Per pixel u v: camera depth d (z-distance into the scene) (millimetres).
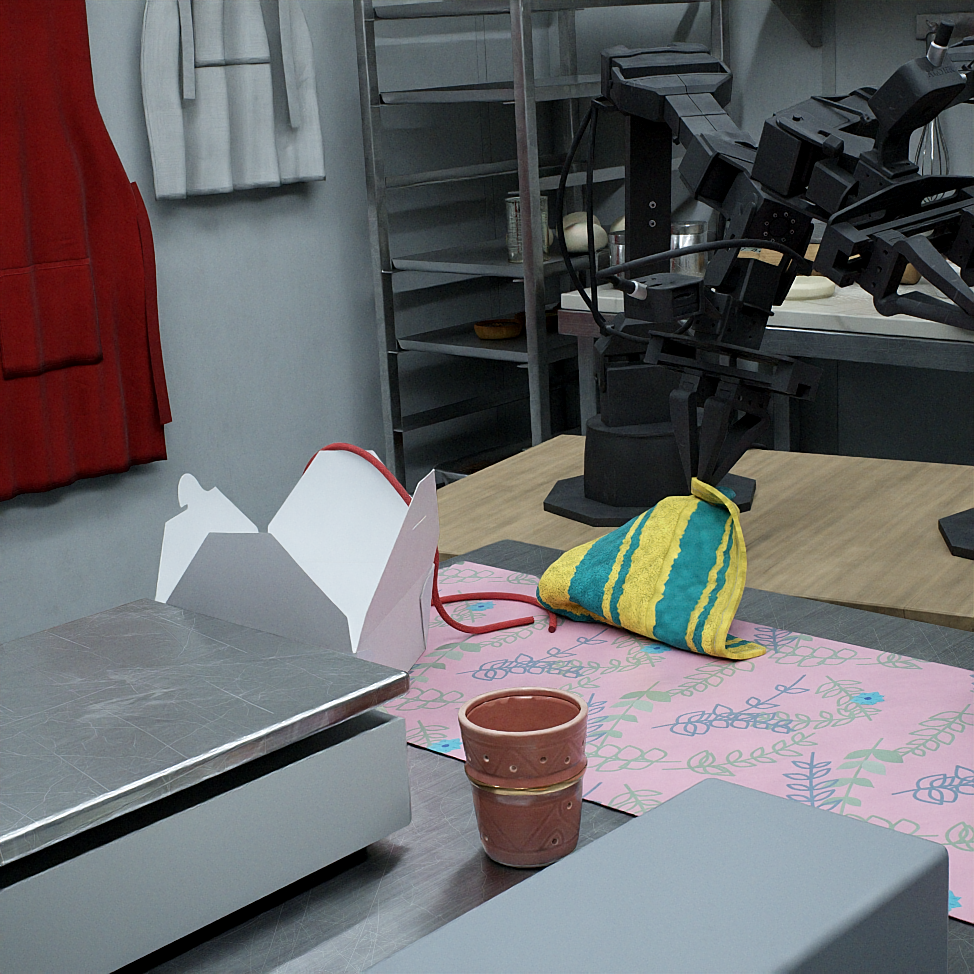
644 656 1255
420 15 2969
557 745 927
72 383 2801
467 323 3304
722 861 761
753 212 1317
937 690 1161
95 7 2781
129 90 2847
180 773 854
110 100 2824
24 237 2681
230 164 2944
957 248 1199
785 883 738
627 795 1031
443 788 1059
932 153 2963
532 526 1717
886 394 3206
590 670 1234
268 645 1017
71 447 2810
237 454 3109
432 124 3351
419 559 1224
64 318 2763
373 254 3140
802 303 2591
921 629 1280
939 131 2967
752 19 3223
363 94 3068
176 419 3002
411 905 918
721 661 1236
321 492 1298
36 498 2820
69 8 2693
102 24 2795
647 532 1319
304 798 923
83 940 831
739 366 3414
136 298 2845
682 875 751
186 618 1074
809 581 1501
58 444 2783
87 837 844
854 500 1741
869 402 3234
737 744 1094
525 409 3651
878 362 2450
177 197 2875
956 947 846
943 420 3138
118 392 2849
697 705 1160
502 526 1723
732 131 1457
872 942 724
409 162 3320
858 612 1325
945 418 3135
